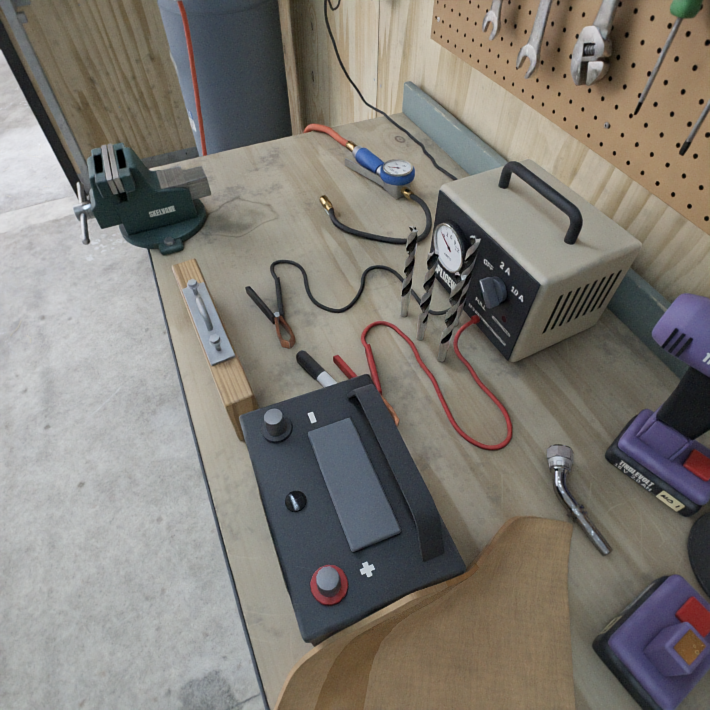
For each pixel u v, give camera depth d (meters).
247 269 0.775
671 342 0.420
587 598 0.472
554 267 0.534
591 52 0.564
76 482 1.487
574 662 0.438
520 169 0.586
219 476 0.556
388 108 1.229
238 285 0.752
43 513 1.424
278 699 0.383
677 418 0.475
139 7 1.850
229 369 0.547
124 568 1.328
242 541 0.510
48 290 2.022
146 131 2.216
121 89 2.042
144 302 1.972
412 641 0.441
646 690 0.392
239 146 1.674
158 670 1.175
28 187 2.516
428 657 0.437
